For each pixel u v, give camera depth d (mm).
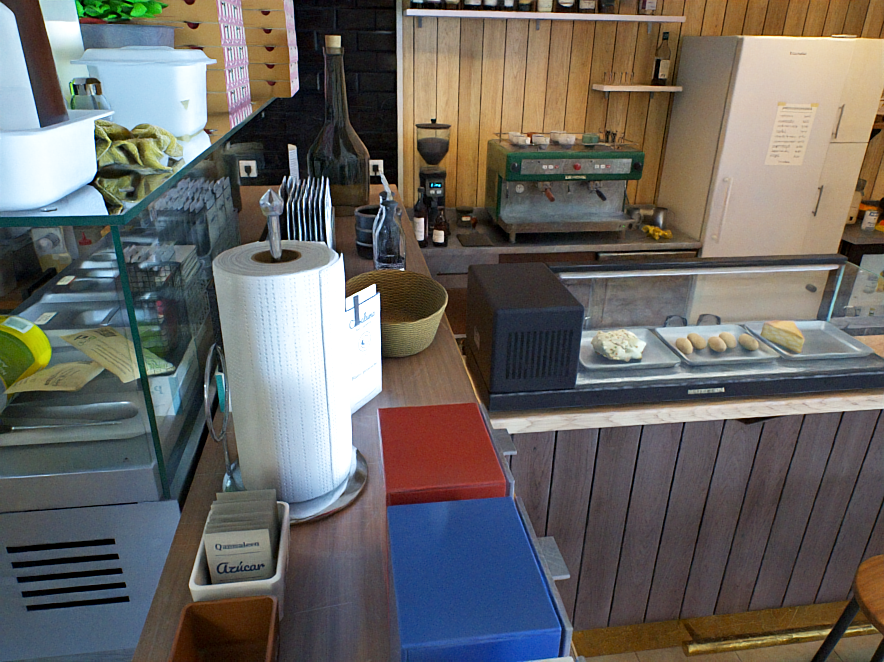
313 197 1228
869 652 2123
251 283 509
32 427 643
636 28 3457
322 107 3393
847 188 3453
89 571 694
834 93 3137
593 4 3210
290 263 537
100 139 651
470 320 1532
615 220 3291
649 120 3673
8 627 658
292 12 1792
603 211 3452
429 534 381
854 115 3288
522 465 1714
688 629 2052
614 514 1833
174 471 640
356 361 743
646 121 3674
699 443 1771
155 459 619
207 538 474
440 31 3323
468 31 3342
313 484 598
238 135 1111
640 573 1947
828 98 3143
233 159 1051
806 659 2095
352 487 625
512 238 3288
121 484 609
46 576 697
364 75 3358
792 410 1467
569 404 1389
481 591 342
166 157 760
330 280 541
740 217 3338
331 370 570
